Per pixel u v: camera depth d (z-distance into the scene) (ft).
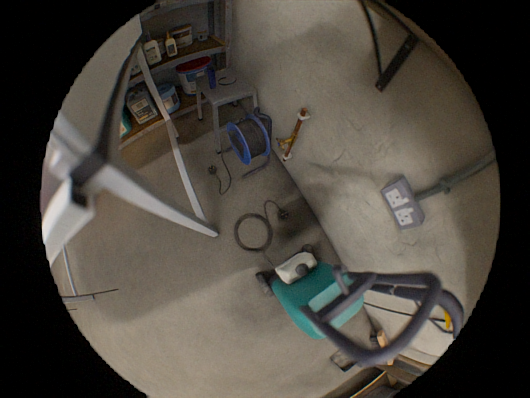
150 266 2.421
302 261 1.780
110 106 0.371
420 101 0.659
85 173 0.280
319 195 2.722
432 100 0.560
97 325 1.438
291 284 1.703
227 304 2.463
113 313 1.808
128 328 1.797
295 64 1.555
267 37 1.557
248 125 2.465
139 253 2.448
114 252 2.308
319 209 2.938
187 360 1.870
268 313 2.504
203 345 2.087
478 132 0.289
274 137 3.193
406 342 0.264
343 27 0.730
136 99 2.245
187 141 3.337
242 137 2.341
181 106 3.192
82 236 2.141
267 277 2.722
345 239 2.533
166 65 1.875
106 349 1.169
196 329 2.190
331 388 1.862
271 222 3.042
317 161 2.324
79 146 0.203
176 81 3.300
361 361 0.326
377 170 1.411
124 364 1.201
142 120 2.833
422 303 0.360
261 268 2.760
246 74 2.740
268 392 1.782
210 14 1.791
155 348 1.801
